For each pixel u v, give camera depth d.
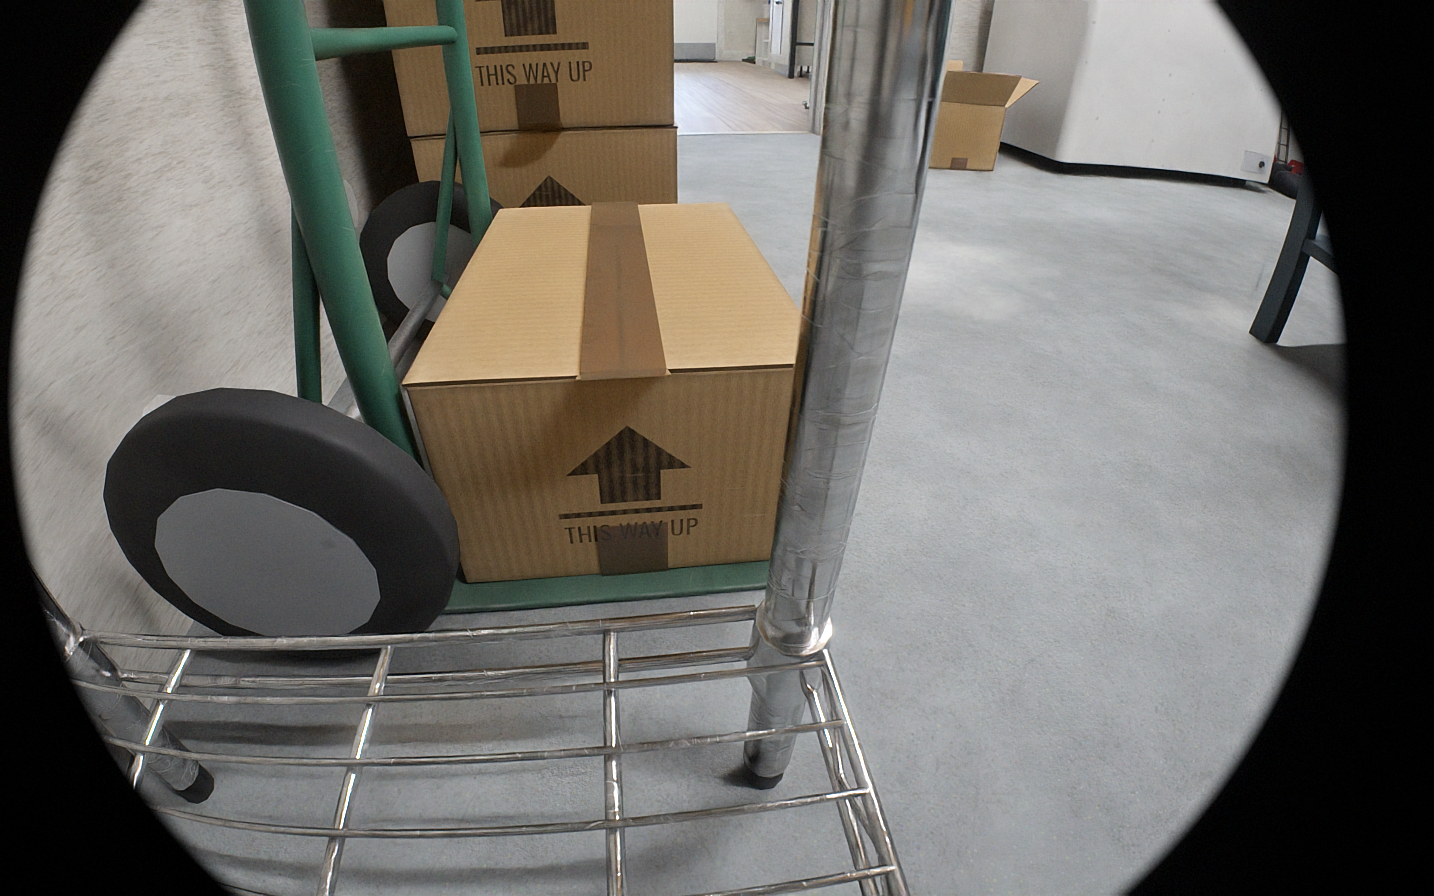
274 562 0.286
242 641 0.216
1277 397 0.610
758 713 0.254
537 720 0.330
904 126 0.115
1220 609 0.374
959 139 1.540
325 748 0.309
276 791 0.285
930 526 0.458
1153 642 0.358
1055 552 0.431
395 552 0.293
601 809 0.289
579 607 0.398
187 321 0.396
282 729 0.316
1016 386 0.632
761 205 1.248
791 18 4.201
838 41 0.114
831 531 0.182
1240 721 0.298
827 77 0.122
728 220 0.561
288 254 0.542
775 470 0.373
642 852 0.271
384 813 0.281
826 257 0.136
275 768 0.296
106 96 0.297
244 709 0.324
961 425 0.572
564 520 0.378
